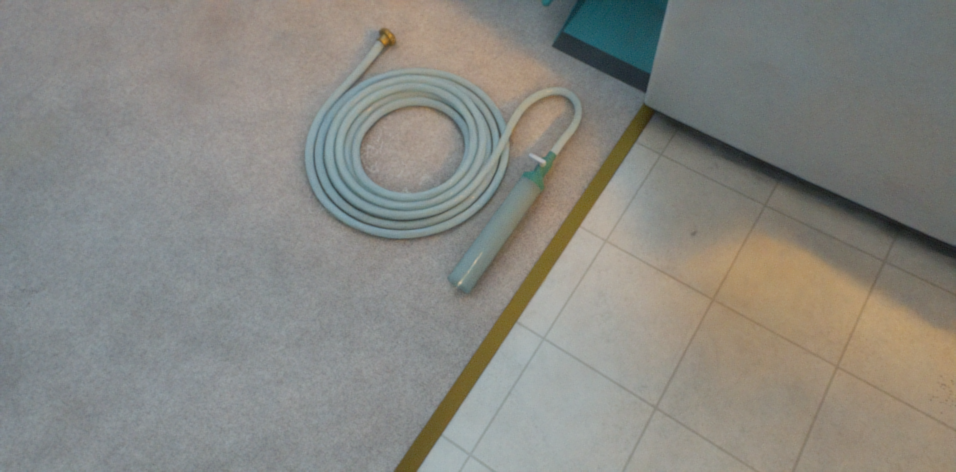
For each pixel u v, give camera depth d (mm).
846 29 718
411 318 937
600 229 1000
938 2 639
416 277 966
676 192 1028
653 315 937
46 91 1112
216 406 886
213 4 1196
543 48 1158
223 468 852
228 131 1080
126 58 1143
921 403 882
